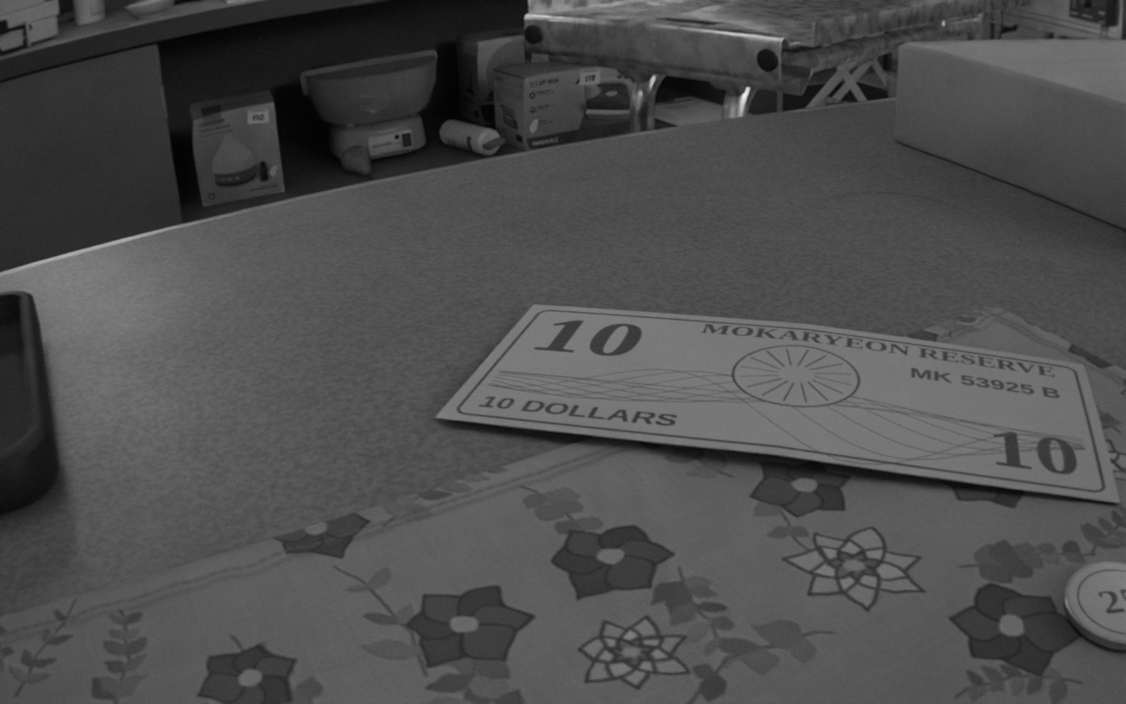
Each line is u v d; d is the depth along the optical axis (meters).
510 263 0.319
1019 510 0.186
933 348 0.247
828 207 0.361
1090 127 0.339
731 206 0.364
